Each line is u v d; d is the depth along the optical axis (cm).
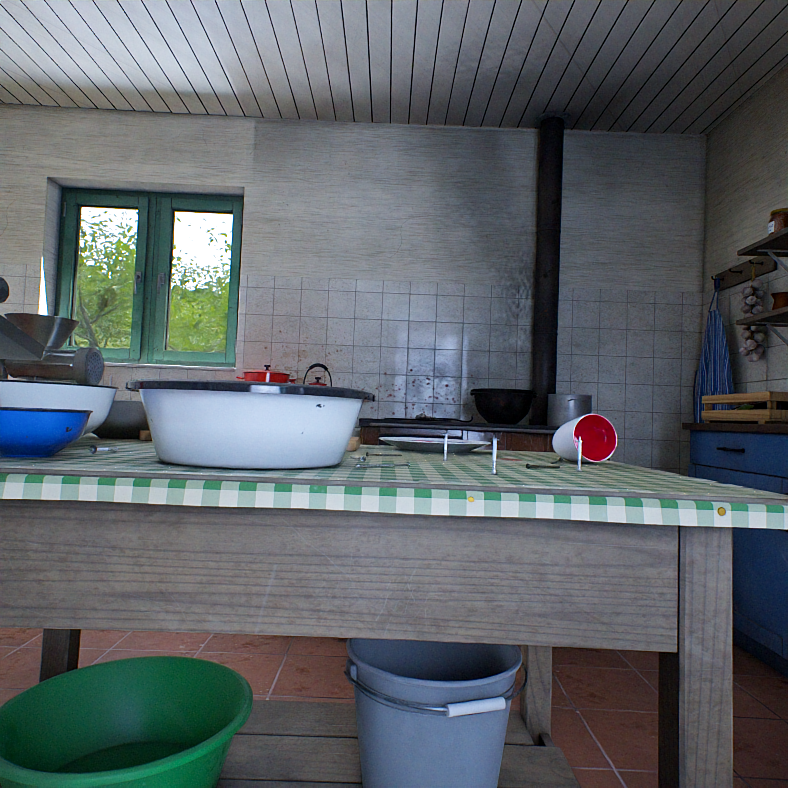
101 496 61.1
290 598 63.6
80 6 254.2
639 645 63.6
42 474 61.6
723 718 62.7
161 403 68.6
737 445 228.5
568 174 338.8
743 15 243.7
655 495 62.0
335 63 284.8
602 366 333.7
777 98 279.6
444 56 276.0
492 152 339.2
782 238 240.7
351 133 339.2
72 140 338.1
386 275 335.5
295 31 262.8
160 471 63.3
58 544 63.7
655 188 338.7
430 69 286.6
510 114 325.1
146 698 115.4
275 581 63.7
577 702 179.8
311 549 63.9
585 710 175.1
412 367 333.1
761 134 290.0
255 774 104.6
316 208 337.1
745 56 269.6
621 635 63.6
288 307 334.3
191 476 61.8
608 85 294.7
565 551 64.0
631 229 337.5
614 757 151.4
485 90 302.7
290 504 61.1
